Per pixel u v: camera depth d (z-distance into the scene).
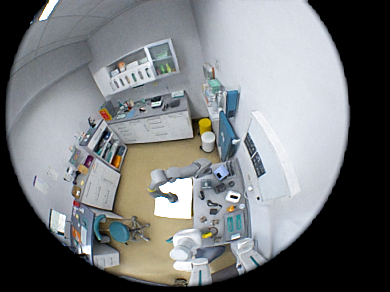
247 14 0.218
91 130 1.518
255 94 0.424
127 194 1.429
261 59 0.293
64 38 0.516
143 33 1.318
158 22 1.199
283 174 0.165
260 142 0.361
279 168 0.195
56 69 0.663
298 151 0.144
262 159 0.333
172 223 0.937
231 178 0.682
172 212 0.653
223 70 0.828
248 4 0.166
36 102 0.401
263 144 0.335
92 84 1.776
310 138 0.097
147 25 1.224
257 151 0.386
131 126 1.976
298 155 0.140
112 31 1.201
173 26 1.255
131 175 1.779
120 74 1.501
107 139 1.825
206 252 0.267
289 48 0.121
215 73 1.122
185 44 1.465
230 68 0.664
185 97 1.908
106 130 1.950
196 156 1.859
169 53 1.569
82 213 0.483
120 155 2.129
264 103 0.357
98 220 0.481
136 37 1.355
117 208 1.159
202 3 0.584
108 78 1.531
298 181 0.101
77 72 1.303
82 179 0.907
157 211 0.675
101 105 2.057
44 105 0.580
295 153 0.157
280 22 0.094
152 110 1.840
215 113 1.215
